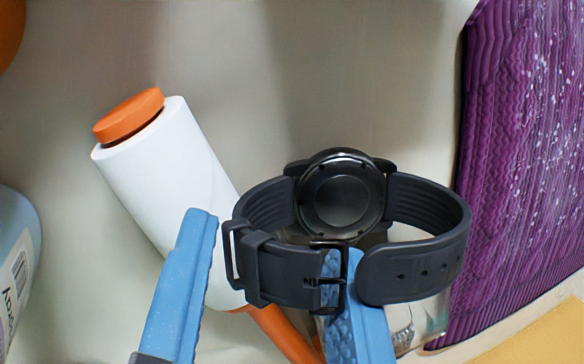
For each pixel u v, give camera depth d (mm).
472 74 214
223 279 166
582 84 246
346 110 210
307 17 188
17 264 139
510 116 228
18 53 155
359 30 198
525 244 284
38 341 208
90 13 160
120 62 172
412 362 318
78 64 166
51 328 207
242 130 199
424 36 208
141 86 179
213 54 183
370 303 97
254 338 250
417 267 94
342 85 205
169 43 176
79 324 212
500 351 356
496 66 213
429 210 138
